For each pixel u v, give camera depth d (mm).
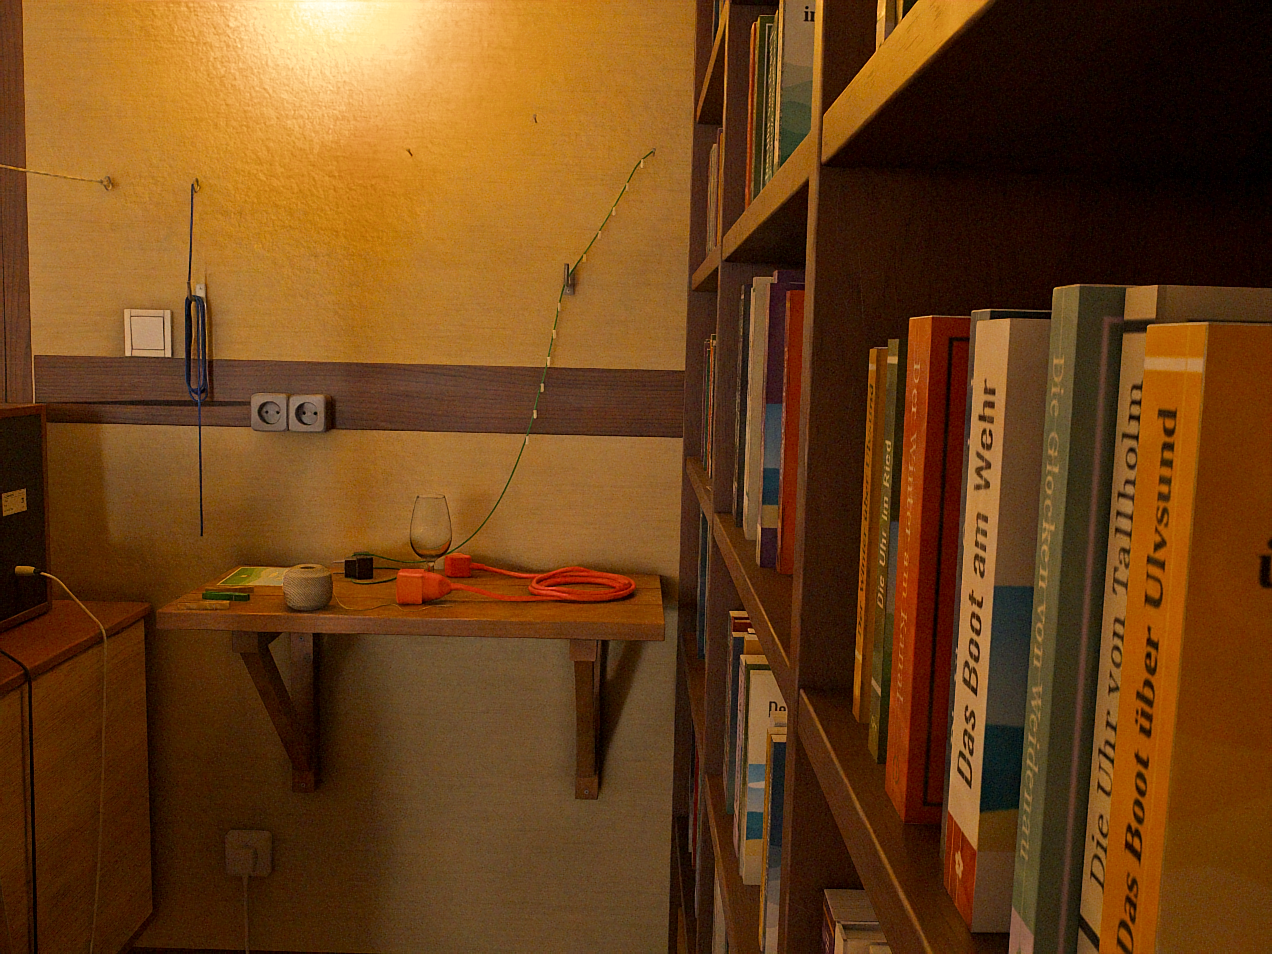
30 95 1913
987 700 342
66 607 1944
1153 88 389
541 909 2081
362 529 2000
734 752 1161
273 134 1923
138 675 1957
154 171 1928
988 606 342
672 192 1939
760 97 1079
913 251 581
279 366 1965
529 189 1937
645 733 2045
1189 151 504
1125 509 272
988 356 348
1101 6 300
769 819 877
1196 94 396
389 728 2041
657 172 1935
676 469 1992
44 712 1639
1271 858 240
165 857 2065
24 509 1819
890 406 487
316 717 2012
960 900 362
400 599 1725
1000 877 348
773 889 878
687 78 1918
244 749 2043
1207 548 233
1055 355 290
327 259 1947
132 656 1932
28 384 1966
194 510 1994
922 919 359
